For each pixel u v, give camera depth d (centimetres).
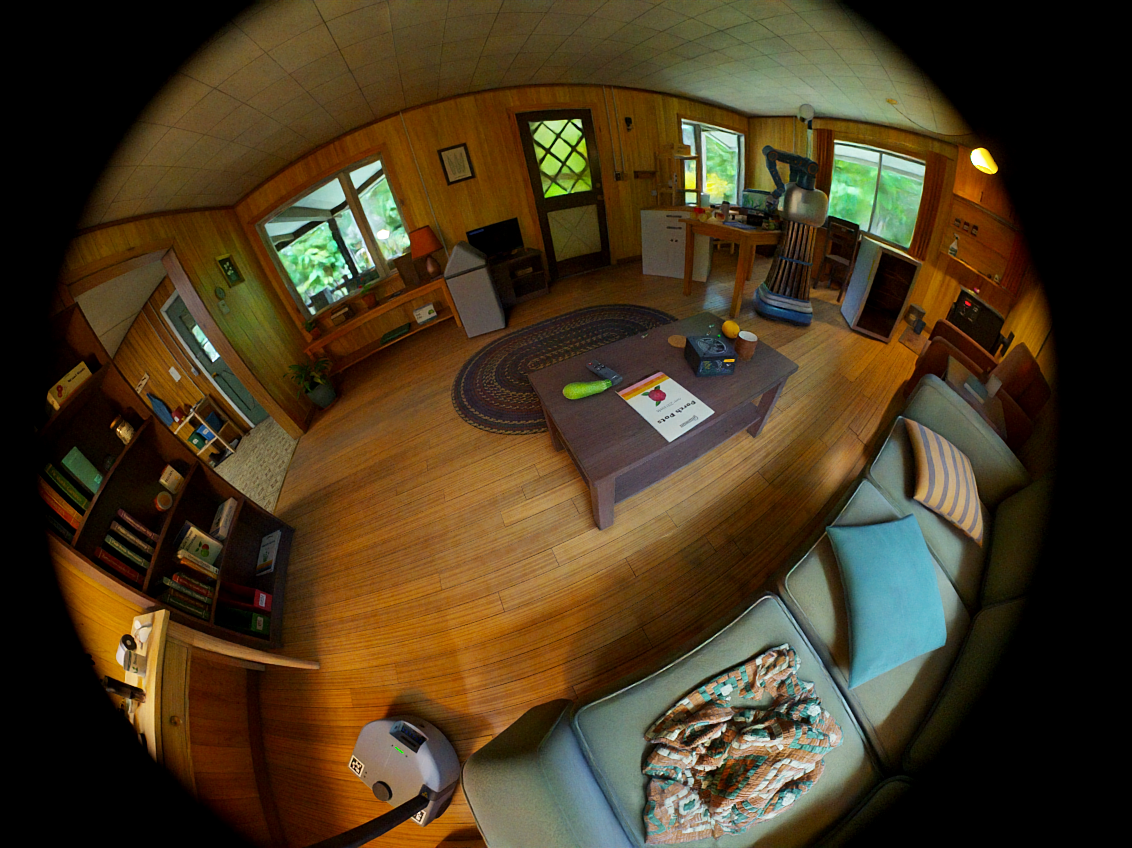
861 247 120.6
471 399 172.9
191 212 60.6
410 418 174.5
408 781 32.5
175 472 55.1
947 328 55.5
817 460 93.5
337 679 65.4
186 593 38.6
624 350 104.9
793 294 155.5
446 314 261.0
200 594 45.3
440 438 154.2
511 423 150.0
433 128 155.0
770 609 37.6
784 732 16.7
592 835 11.1
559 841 9.8
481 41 68.0
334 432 186.6
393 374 228.2
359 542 113.3
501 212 238.7
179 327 129.8
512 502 116.7
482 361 204.0
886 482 42.7
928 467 31.8
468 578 95.4
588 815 14.5
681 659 37.5
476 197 219.0
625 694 35.2
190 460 65.3
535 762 20.3
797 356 143.7
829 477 86.1
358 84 69.0
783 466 97.5
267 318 170.0
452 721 57.2
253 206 120.2
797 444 102.3
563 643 74.1
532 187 229.8
